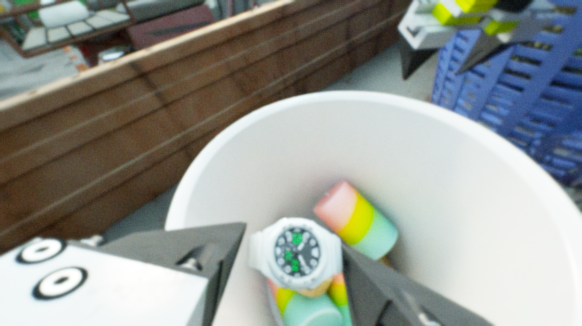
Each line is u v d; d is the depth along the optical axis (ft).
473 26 0.816
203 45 1.427
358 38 2.532
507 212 0.519
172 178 1.785
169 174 1.748
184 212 0.561
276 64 1.936
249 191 0.936
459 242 0.675
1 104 1.009
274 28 1.748
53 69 12.646
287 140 0.937
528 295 0.413
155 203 1.729
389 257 1.157
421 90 2.261
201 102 1.636
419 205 0.850
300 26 1.901
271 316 1.010
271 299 1.125
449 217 0.718
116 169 1.455
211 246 0.240
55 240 0.165
